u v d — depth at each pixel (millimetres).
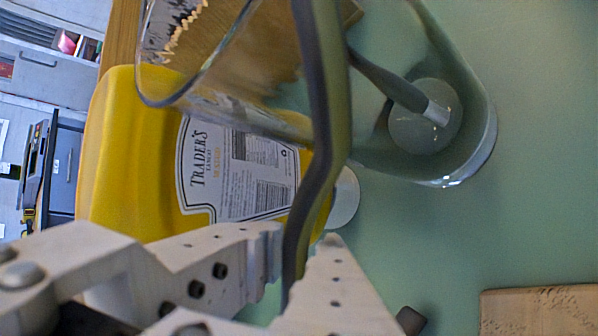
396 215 184
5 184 1641
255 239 84
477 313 143
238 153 142
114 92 107
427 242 169
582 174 120
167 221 115
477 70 163
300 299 55
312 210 78
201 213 126
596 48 121
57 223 1259
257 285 87
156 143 112
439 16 183
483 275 145
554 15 135
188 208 122
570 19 129
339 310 52
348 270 69
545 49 138
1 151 1683
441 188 169
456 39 174
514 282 134
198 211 125
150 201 109
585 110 122
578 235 118
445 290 157
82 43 4722
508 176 145
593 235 113
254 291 86
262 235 88
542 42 139
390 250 183
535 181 136
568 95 128
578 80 125
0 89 1815
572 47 128
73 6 2452
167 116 118
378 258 187
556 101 132
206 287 69
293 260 86
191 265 64
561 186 127
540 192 133
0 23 4327
